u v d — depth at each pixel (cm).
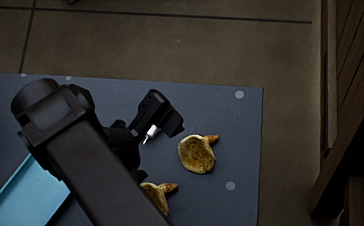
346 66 157.1
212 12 223.2
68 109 62.1
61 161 58.0
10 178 95.3
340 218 186.2
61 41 221.9
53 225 94.3
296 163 199.8
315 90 209.3
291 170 199.0
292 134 203.7
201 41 218.9
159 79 214.0
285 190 196.5
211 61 215.6
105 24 223.7
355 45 146.6
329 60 173.2
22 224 94.1
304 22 219.5
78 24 224.3
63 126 60.1
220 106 100.4
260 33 218.8
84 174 56.3
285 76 211.9
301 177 197.9
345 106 155.1
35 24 225.3
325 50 179.2
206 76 213.5
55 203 95.0
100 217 52.8
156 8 225.1
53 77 104.0
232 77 212.8
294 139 203.0
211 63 215.3
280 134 203.9
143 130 78.2
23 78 104.3
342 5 168.9
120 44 220.2
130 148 75.6
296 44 216.4
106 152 57.3
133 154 76.1
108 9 226.1
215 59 215.8
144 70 215.7
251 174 95.7
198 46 218.2
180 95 101.5
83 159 57.4
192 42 218.9
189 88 101.9
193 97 101.2
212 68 214.5
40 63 219.0
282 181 197.7
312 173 198.2
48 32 223.7
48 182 96.4
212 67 214.7
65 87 63.5
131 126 78.8
